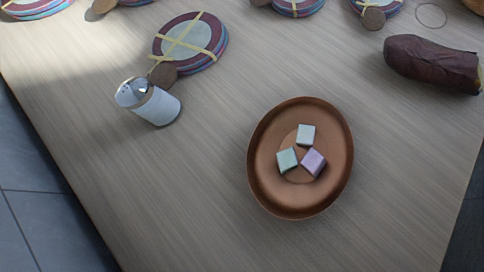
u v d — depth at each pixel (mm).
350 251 268
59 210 276
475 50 423
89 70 379
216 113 348
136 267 256
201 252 264
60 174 322
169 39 390
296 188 295
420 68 350
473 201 790
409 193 301
